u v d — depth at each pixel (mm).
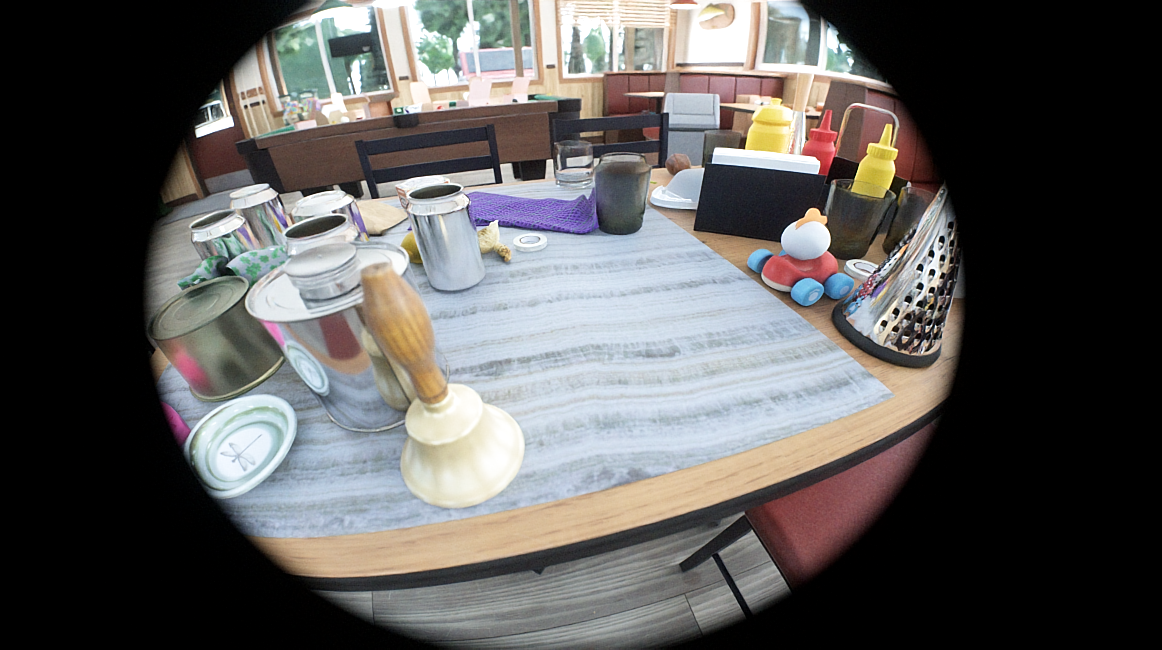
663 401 258
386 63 3851
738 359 290
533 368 294
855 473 435
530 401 265
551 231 538
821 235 326
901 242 264
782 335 312
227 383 266
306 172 2108
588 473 214
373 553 174
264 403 245
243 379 275
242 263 316
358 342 198
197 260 2303
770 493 197
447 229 345
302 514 190
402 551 176
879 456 450
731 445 223
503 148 2304
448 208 336
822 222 339
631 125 1097
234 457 213
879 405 237
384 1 2135
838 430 224
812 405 244
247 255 326
